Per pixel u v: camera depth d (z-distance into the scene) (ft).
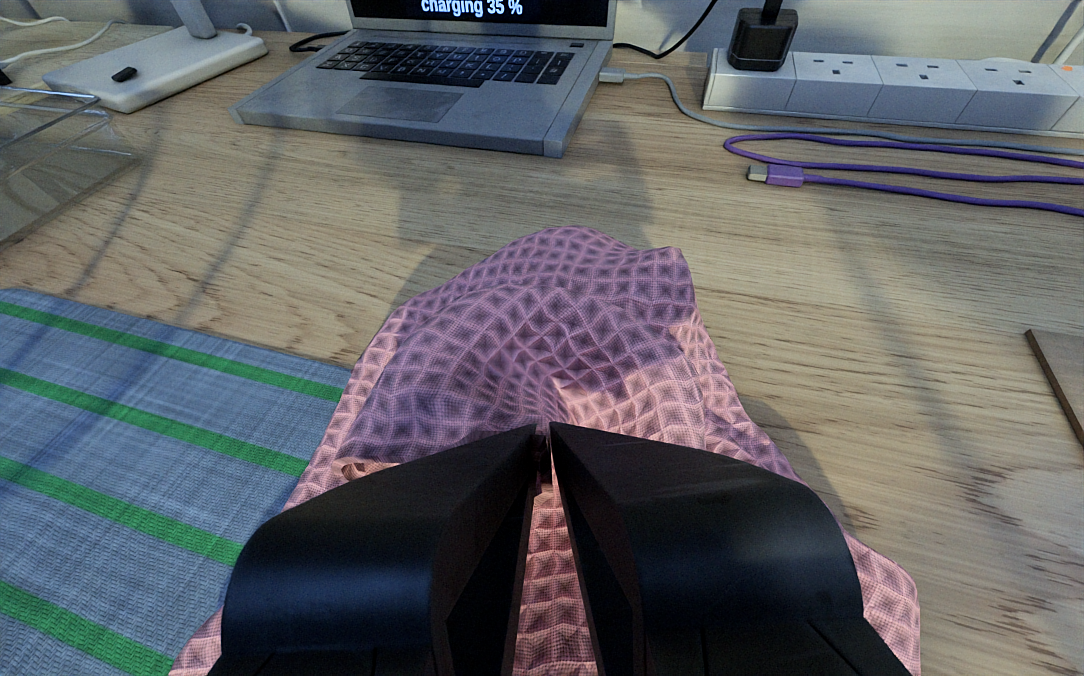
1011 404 0.622
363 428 0.379
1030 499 0.541
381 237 0.935
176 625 0.494
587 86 1.260
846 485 0.562
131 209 1.050
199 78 1.519
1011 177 0.943
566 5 1.445
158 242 0.962
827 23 1.431
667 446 0.221
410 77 1.354
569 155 1.111
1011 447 0.583
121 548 0.549
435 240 0.920
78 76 1.473
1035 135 1.066
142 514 0.575
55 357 0.756
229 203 1.046
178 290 0.859
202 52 1.568
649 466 0.185
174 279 0.881
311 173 1.116
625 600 0.233
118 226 1.008
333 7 1.837
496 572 0.254
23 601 0.517
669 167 1.054
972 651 0.451
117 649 0.482
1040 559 0.500
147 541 0.553
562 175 1.054
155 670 0.468
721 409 0.578
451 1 1.532
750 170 0.993
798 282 0.793
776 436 0.609
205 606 0.504
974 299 0.748
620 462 0.198
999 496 0.545
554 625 0.398
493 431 0.347
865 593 0.408
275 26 1.973
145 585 0.521
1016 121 1.054
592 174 1.051
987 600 0.478
